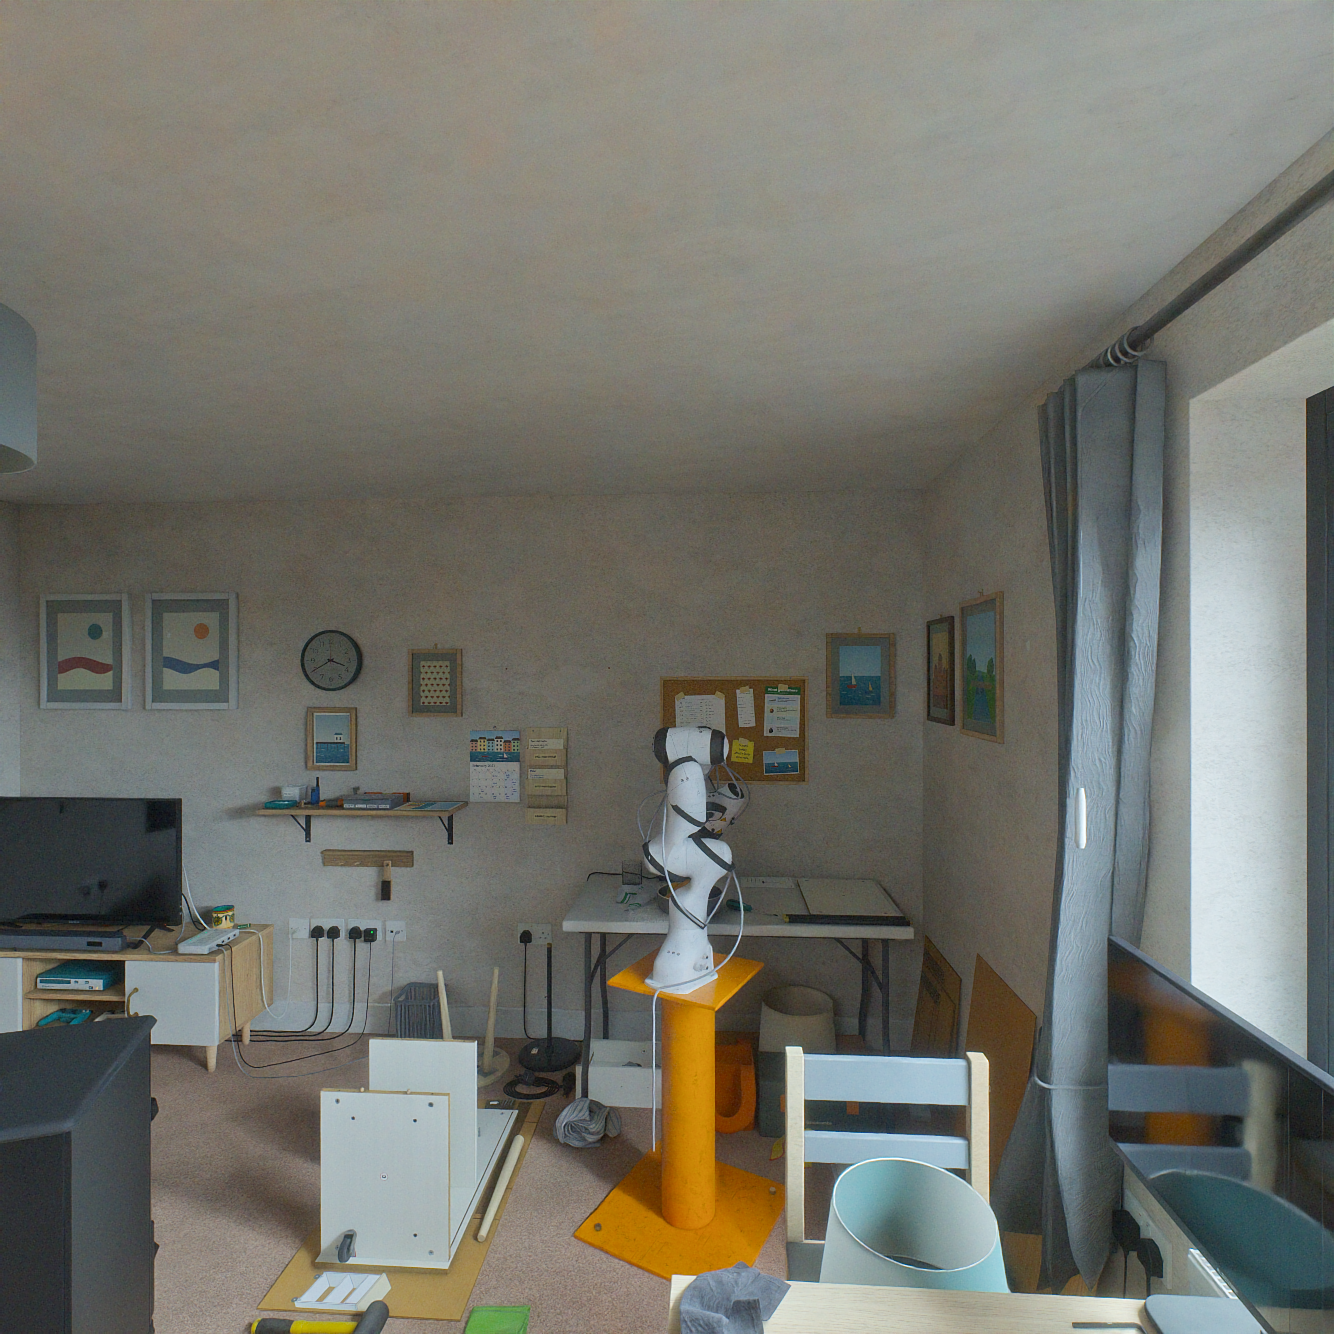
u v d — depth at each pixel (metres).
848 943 3.119
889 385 1.975
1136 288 1.476
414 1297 1.865
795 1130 1.475
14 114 1.011
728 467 2.769
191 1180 2.304
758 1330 0.931
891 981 3.107
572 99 0.986
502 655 3.218
